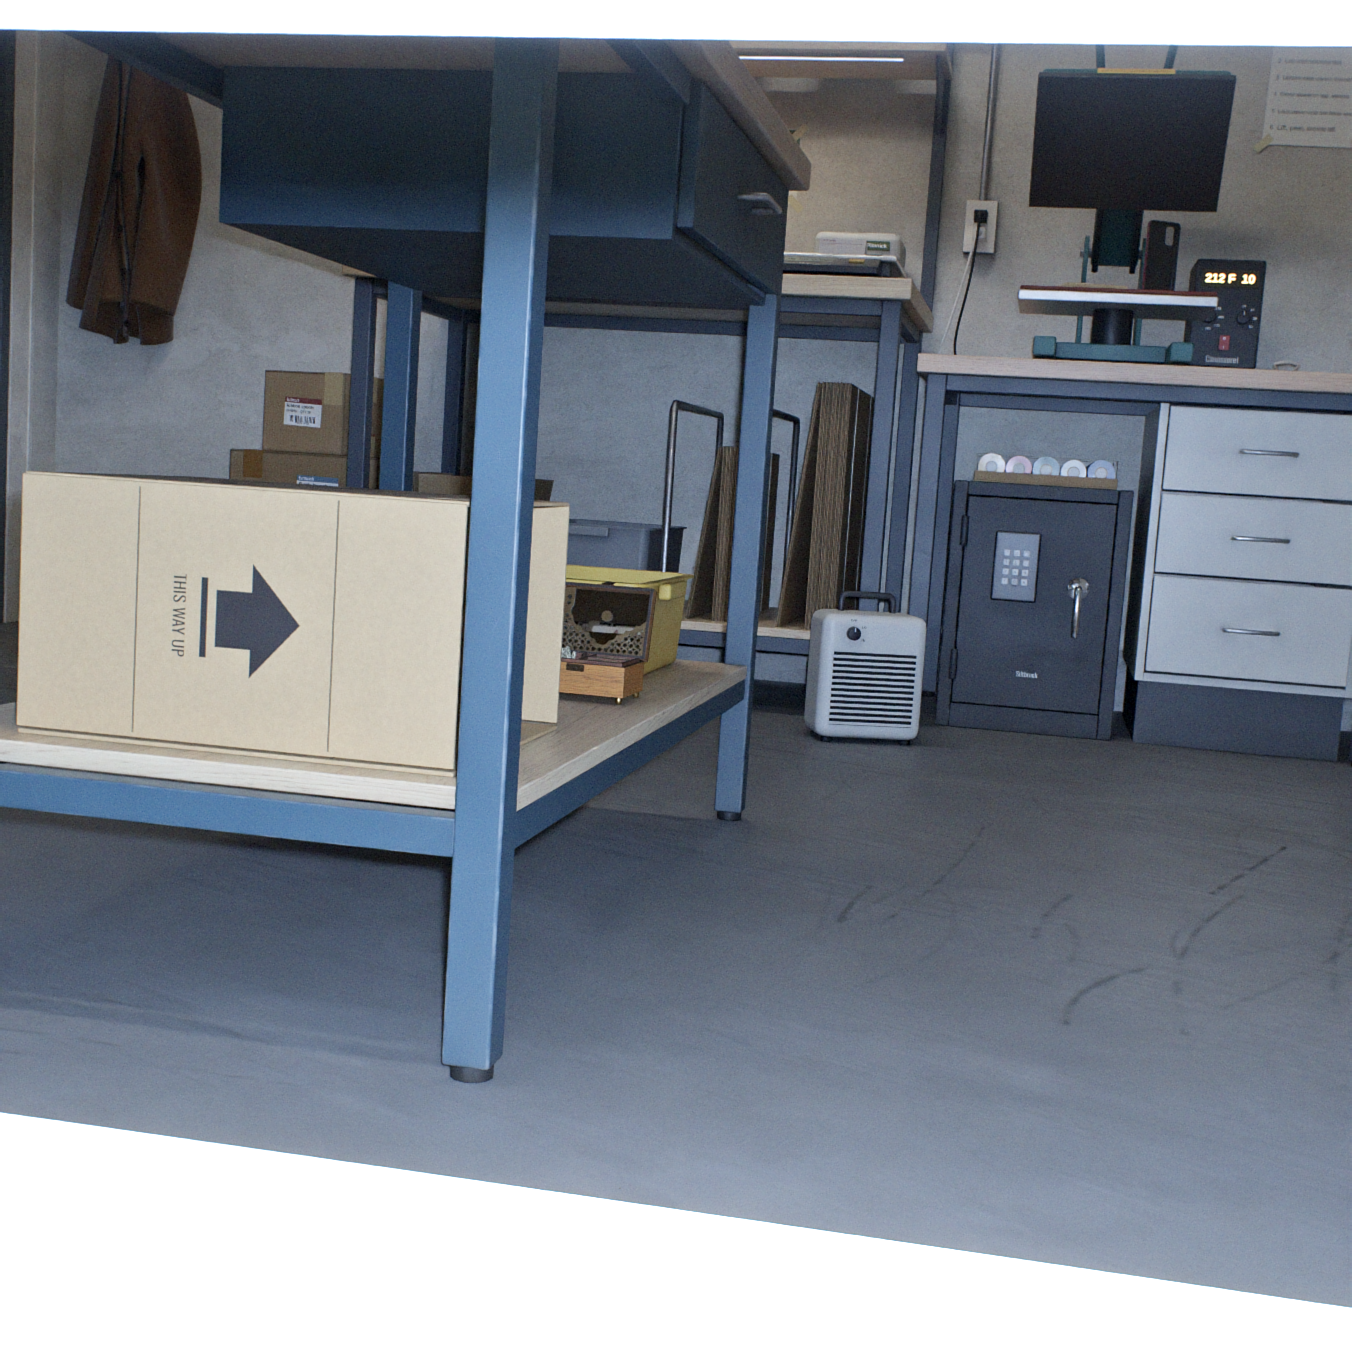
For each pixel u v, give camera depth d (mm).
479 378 1259
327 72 1801
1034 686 3511
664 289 2204
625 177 1746
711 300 2299
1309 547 3334
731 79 1763
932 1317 131
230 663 1400
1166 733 3479
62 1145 153
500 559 1268
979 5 196
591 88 1745
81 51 4430
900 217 4042
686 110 1741
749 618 2372
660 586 2152
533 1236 141
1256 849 2452
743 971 1666
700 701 2057
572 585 1980
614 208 1751
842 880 2084
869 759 3047
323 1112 1238
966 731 3500
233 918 1737
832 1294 134
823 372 4113
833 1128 1271
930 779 2874
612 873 2042
